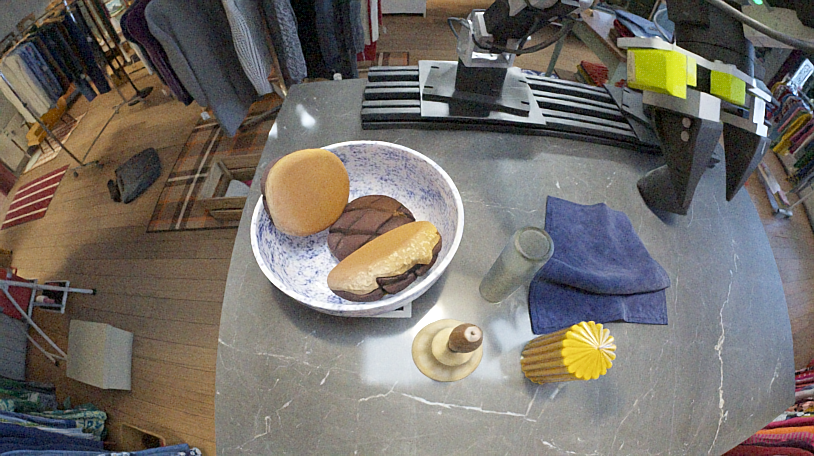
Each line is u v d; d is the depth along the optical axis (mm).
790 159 1745
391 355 368
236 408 332
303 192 329
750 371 330
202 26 828
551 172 484
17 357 921
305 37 1051
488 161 489
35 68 642
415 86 518
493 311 391
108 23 1151
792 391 290
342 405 342
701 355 353
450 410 341
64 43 781
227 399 336
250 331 375
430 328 370
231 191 1420
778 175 1835
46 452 267
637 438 311
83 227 1439
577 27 1245
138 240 1393
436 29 2289
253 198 459
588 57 2232
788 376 308
